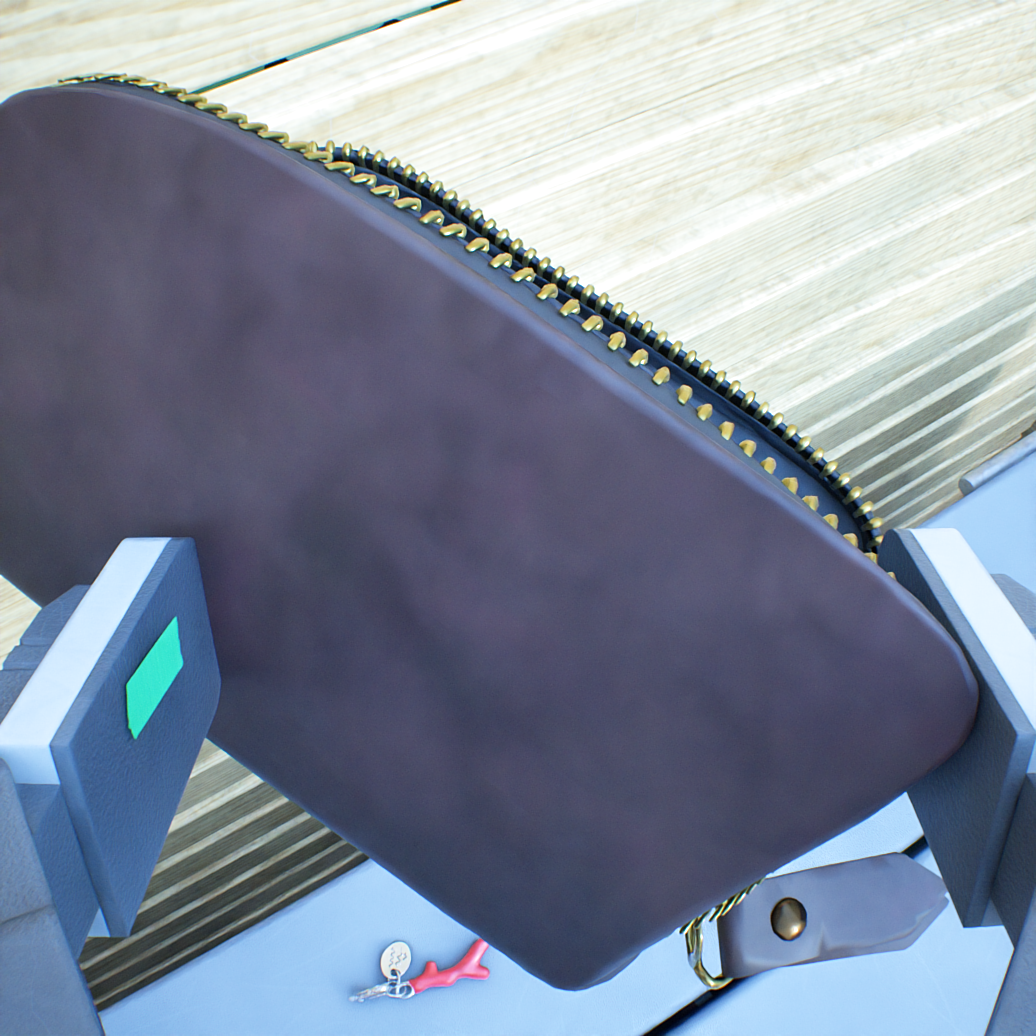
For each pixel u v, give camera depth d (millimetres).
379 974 374
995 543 471
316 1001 369
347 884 389
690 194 345
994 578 110
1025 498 483
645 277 369
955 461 893
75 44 187
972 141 424
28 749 81
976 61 375
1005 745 84
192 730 112
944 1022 375
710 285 400
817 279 450
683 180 336
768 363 495
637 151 312
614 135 314
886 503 869
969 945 389
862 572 85
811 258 449
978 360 689
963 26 353
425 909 386
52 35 183
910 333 581
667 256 369
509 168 305
